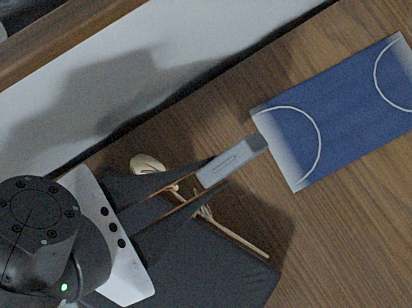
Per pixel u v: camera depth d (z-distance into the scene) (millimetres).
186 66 835
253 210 850
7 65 546
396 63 873
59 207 548
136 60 733
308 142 858
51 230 532
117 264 629
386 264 836
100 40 644
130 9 573
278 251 842
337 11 890
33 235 524
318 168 854
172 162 863
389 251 838
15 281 512
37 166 841
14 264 508
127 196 661
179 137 868
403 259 836
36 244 520
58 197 554
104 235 632
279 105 868
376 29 885
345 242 841
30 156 798
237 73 880
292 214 849
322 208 849
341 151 856
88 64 674
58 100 707
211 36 796
